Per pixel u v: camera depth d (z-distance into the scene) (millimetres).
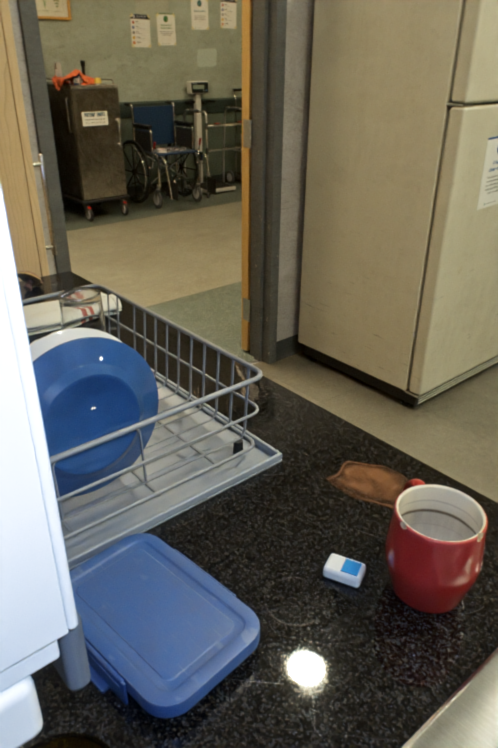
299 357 3131
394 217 2414
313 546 651
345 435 841
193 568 584
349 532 670
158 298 3865
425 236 2332
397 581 570
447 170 2182
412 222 2357
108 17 5771
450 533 610
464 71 2031
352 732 473
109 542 639
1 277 186
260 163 2650
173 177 6555
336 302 2793
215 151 7081
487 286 2623
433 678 515
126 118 6241
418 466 779
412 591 559
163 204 6249
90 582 568
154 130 6150
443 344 2556
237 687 506
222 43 6642
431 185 2248
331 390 2827
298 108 2609
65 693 500
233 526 677
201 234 5232
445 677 516
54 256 2137
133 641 512
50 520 231
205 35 6478
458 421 2596
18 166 1318
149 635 517
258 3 2413
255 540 658
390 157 2346
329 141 2549
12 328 195
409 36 2142
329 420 875
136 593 557
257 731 473
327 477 757
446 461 2340
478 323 2692
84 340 620
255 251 2876
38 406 210
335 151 2540
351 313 2743
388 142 2333
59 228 2101
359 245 2591
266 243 2800
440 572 535
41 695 498
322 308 2874
